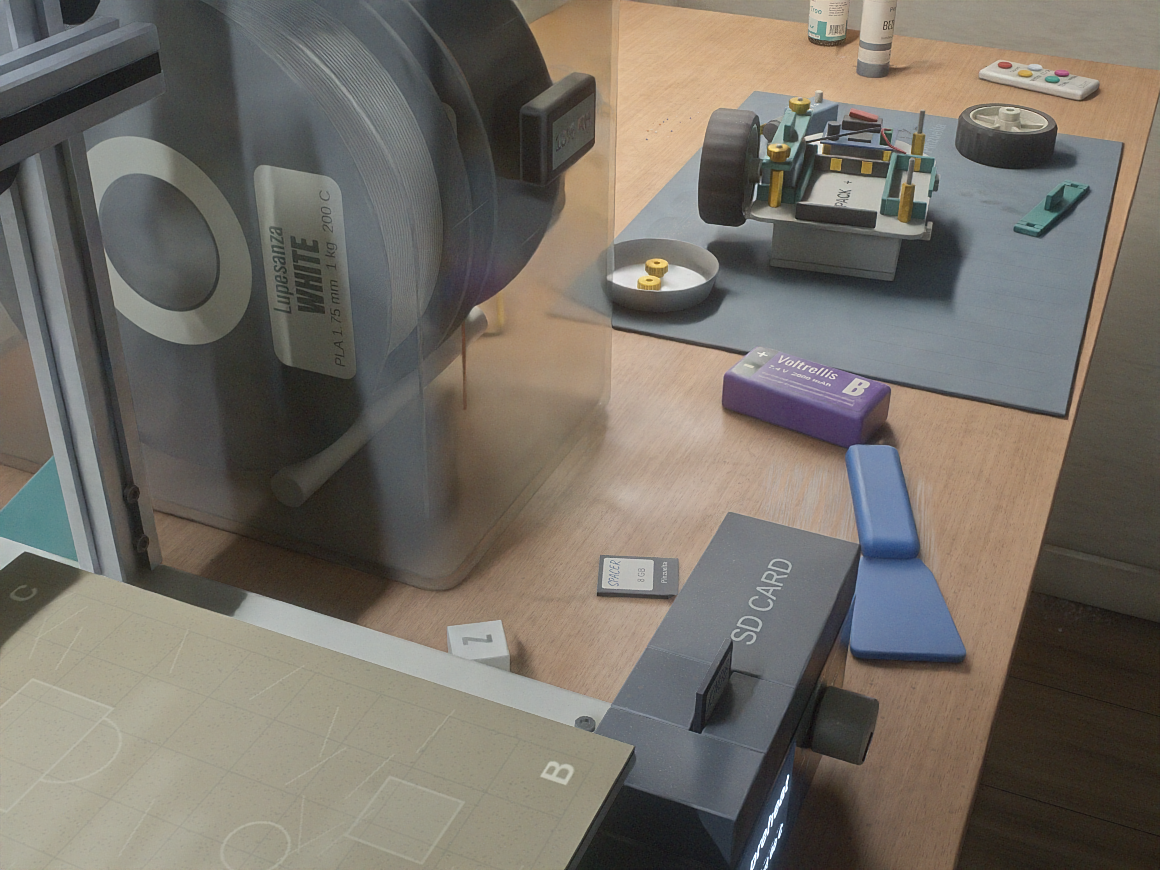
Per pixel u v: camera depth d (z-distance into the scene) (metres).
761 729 0.371
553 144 0.506
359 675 0.358
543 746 0.337
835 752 0.424
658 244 0.794
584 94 0.523
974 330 0.737
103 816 0.317
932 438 0.651
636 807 0.357
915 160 0.827
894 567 0.561
